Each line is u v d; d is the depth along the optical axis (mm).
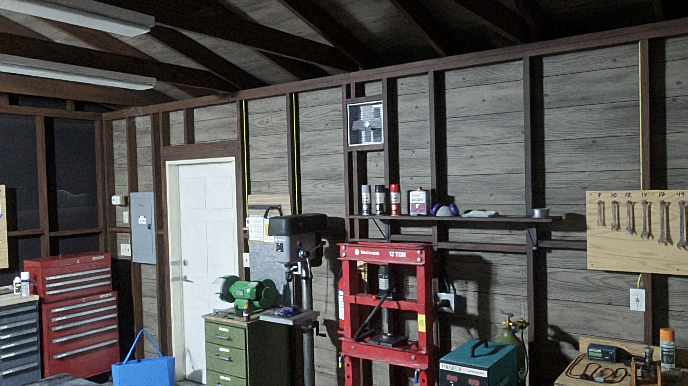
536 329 3306
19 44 3275
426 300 3289
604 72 3082
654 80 2944
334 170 4174
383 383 3993
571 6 3131
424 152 3737
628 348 2957
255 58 4377
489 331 3521
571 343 3236
